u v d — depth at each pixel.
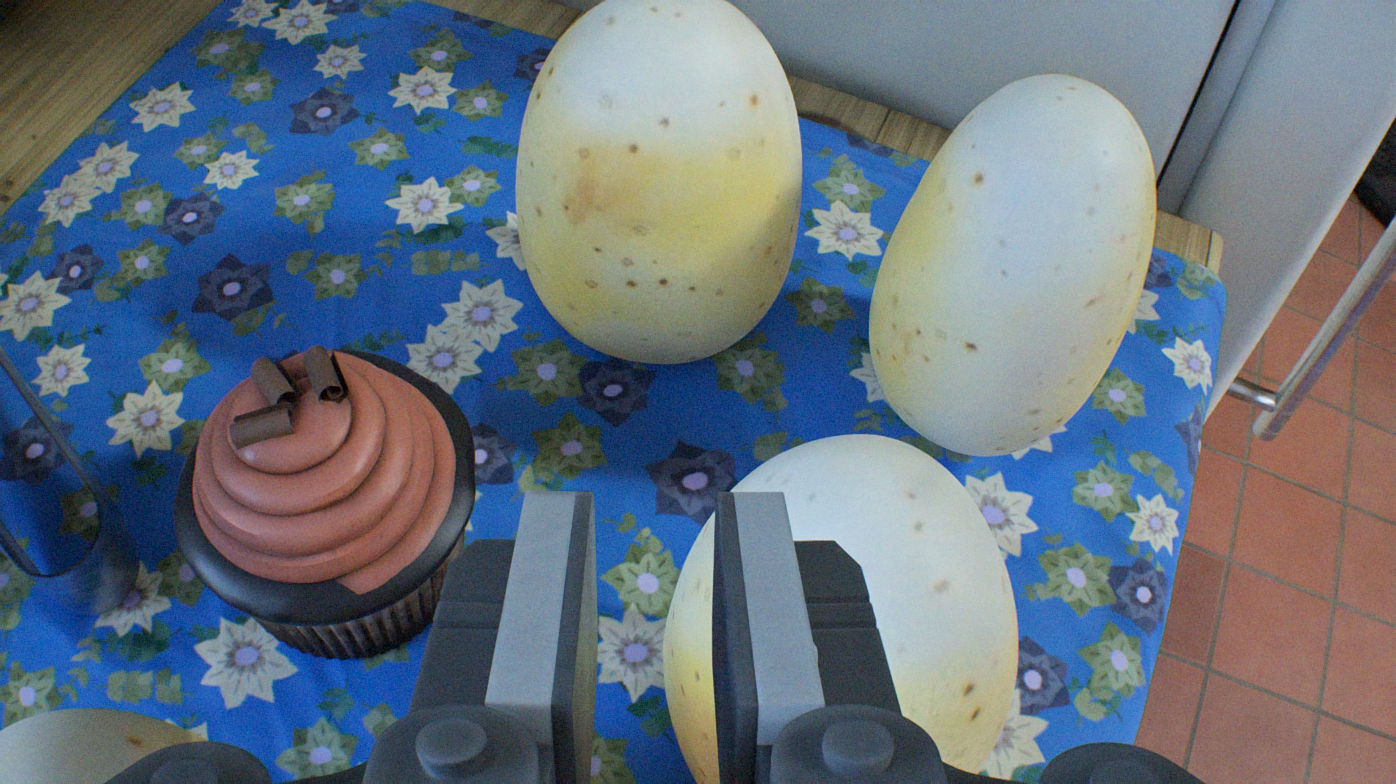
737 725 0.088
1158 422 0.304
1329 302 1.580
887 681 0.097
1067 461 0.295
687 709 0.197
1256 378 1.487
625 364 0.305
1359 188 1.711
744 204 0.246
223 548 0.221
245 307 0.309
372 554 0.222
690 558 0.197
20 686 0.241
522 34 0.382
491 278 0.319
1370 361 1.520
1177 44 0.334
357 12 0.387
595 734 0.247
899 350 0.258
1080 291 0.227
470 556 0.114
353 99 0.360
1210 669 1.237
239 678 0.248
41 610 0.252
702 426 0.296
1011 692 0.182
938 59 0.378
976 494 0.288
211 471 0.221
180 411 0.289
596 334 0.279
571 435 0.292
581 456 0.289
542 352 0.306
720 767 0.110
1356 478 1.400
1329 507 1.372
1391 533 1.352
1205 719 1.201
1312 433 1.439
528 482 0.283
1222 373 0.427
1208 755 1.175
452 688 0.095
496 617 0.105
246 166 0.341
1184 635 1.261
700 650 0.186
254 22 0.383
